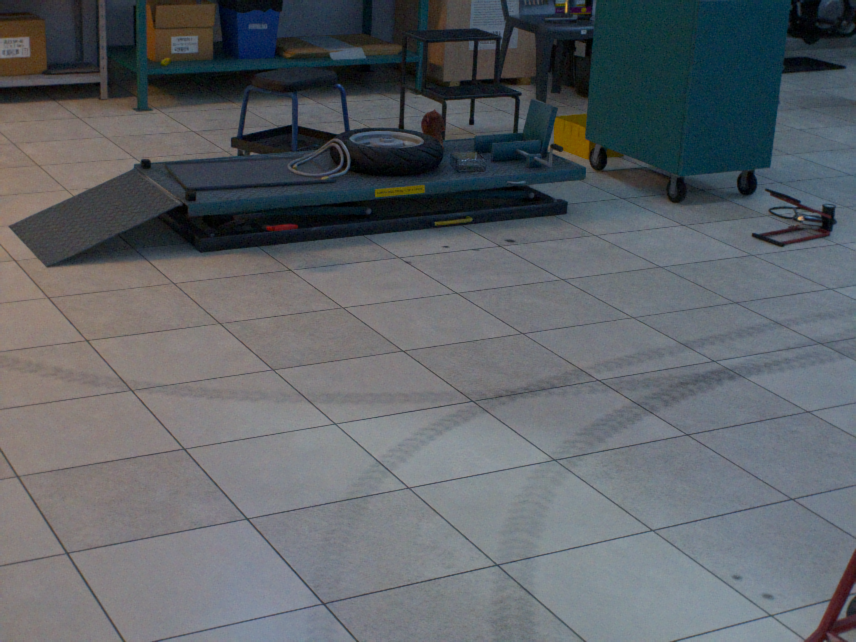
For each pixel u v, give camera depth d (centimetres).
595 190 637.5
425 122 606.9
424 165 572.9
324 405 410.8
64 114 726.5
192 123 720.8
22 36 742.1
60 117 720.1
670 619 314.0
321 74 636.0
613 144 649.3
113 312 471.8
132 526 341.4
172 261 522.2
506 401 419.1
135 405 405.0
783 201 634.5
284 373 431.0
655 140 623.4
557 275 526.8
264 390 418.7
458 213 577.2
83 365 429.9
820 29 935.9
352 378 429.8
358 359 443.7
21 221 550.9
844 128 776.6
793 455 393.9
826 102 838.9
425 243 555.3
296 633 302.5
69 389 413.2
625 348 462.3
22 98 755.6
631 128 636.8
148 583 318.2
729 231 588.3
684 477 378.4
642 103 628.1
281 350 447.8
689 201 627.7
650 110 623.9
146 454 376.9
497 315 485.1
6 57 741.2
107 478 363.5
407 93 810.3
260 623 305.4
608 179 656.1
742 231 589.1
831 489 375.7
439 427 400.5
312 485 364.9
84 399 407.3
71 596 311.9
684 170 611.8
